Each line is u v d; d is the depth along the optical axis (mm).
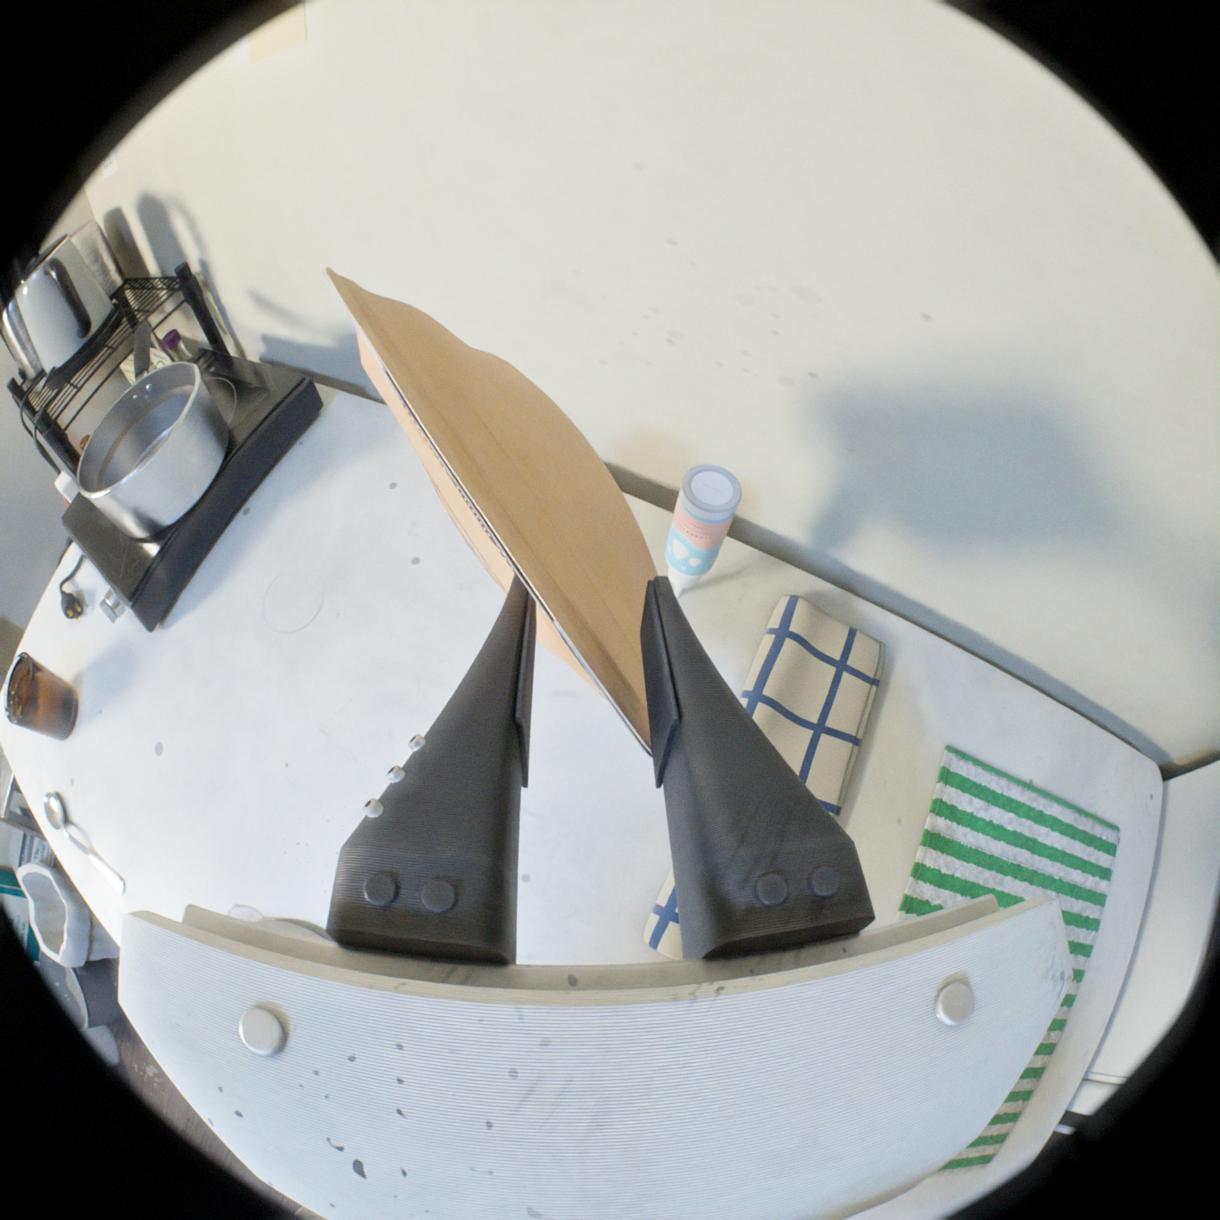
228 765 388
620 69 212
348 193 361
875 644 464
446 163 315
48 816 313
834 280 300
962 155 177
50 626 415
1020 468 339
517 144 287
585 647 111
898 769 429
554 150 285
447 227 377
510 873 67
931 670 471
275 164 332
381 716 423
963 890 377
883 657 465
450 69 229
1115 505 302
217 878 342
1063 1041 289
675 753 86
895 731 444
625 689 118
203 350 538
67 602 404
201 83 204
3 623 583
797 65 174
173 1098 565
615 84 224
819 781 410
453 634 458
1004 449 335
